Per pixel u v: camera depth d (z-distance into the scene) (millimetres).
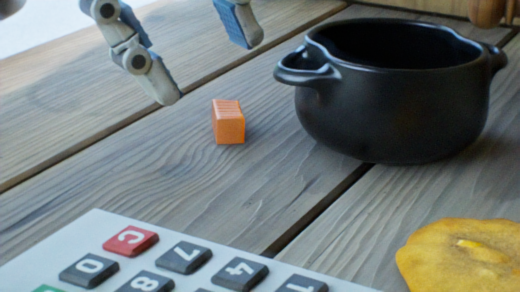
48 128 553
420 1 802
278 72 510
